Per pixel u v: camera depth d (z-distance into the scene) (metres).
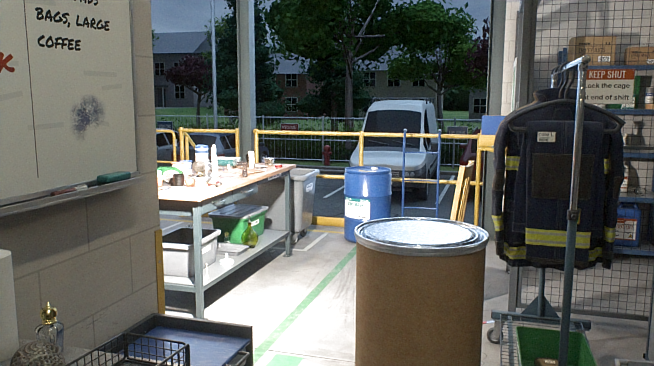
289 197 5.278
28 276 1.528
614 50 5.018
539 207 2.636
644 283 4.591
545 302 3.352
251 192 4.466
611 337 3.562
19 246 1.495
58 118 1.589
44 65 1.532
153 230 2.079
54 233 1.611
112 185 1.713
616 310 4.011
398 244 2.277
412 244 2.275
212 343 1.921
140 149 1.981
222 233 4.884
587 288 4.469
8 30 1.415
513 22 5.591
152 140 2.047
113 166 1.826
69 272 1.676
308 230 6.369
